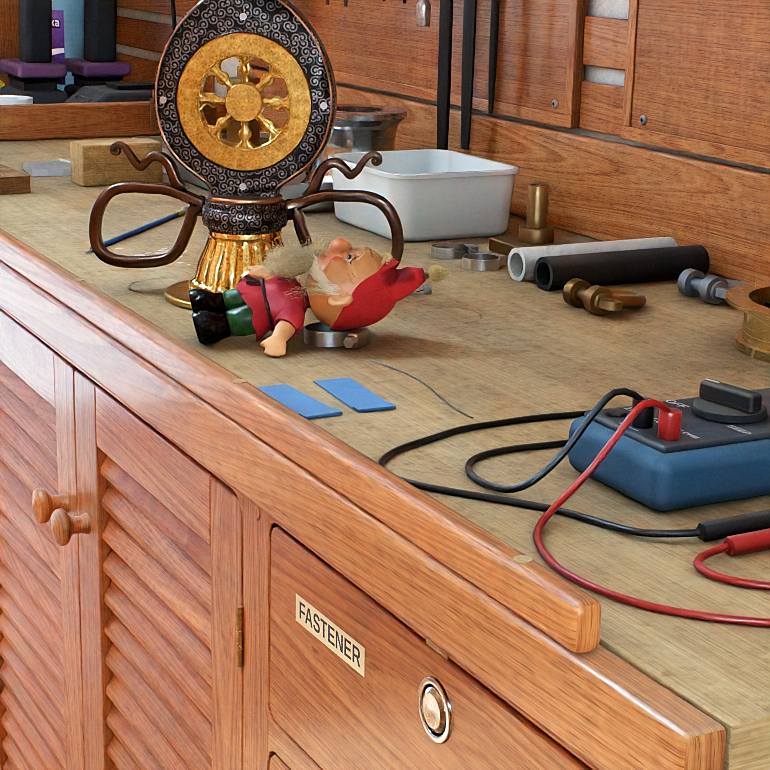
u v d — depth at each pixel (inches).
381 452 34.89
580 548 29.68
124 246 56.66
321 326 44.64
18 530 61.84
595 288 47.85
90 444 52.01
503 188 59.53
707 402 33.78
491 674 27.41
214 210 47.78
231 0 46.91
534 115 62.67
